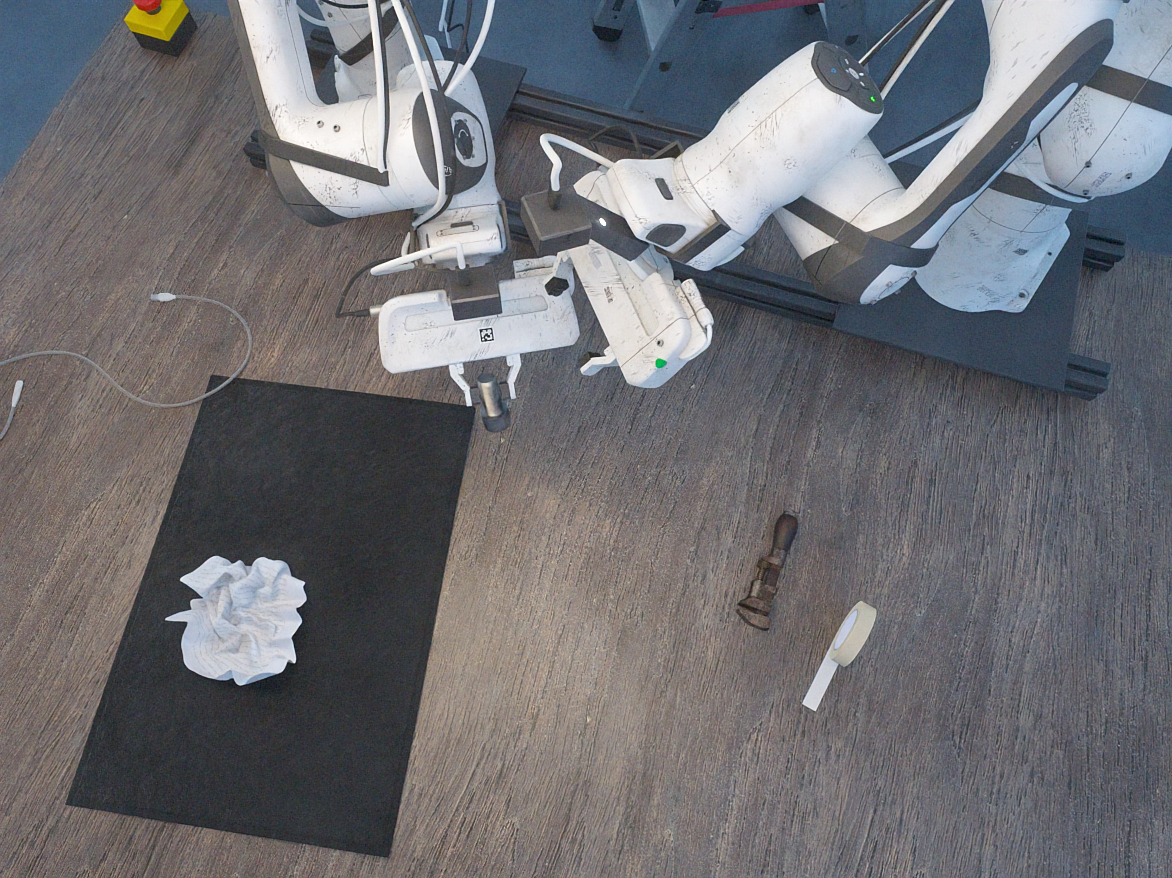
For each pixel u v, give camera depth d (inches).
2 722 37.95
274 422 42.96
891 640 38.59
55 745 37.54
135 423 43.24
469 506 41.29
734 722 37.38
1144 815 35.80
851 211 25.49
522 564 40.17
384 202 27.87
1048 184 34.84
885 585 39.52
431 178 26.82
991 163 23.28
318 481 41.74
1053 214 36.15
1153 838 35.48
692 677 38.12
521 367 44.07
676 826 35.88
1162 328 44.26
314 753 37.06
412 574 39.92
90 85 51.60
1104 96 28.74
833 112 22.75
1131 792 36.13
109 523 41.29
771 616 39.07
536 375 43.88
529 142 49.52
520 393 43.51
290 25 26.62
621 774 36.67
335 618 39.22
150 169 49.20
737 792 36.33
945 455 41.86
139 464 42.40
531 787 36.54
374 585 39.76
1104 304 44.85
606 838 35.75
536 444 42.44
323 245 47.09
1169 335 44.11
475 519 41.04
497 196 31.22
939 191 23.92
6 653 39.07
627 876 35.22
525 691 38.01
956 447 42.01
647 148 48.48
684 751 36.97
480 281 27.38
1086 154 29.40
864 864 35.25
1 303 46.00
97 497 41.79
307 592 39.69
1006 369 41.55
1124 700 37.49
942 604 39.16
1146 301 44.87
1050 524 40.48
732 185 24.53
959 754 36.76
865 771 36.56
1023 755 36.72
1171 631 38.56
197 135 50.08
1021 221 36.77
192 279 46.39
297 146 26.85
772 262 46.19
